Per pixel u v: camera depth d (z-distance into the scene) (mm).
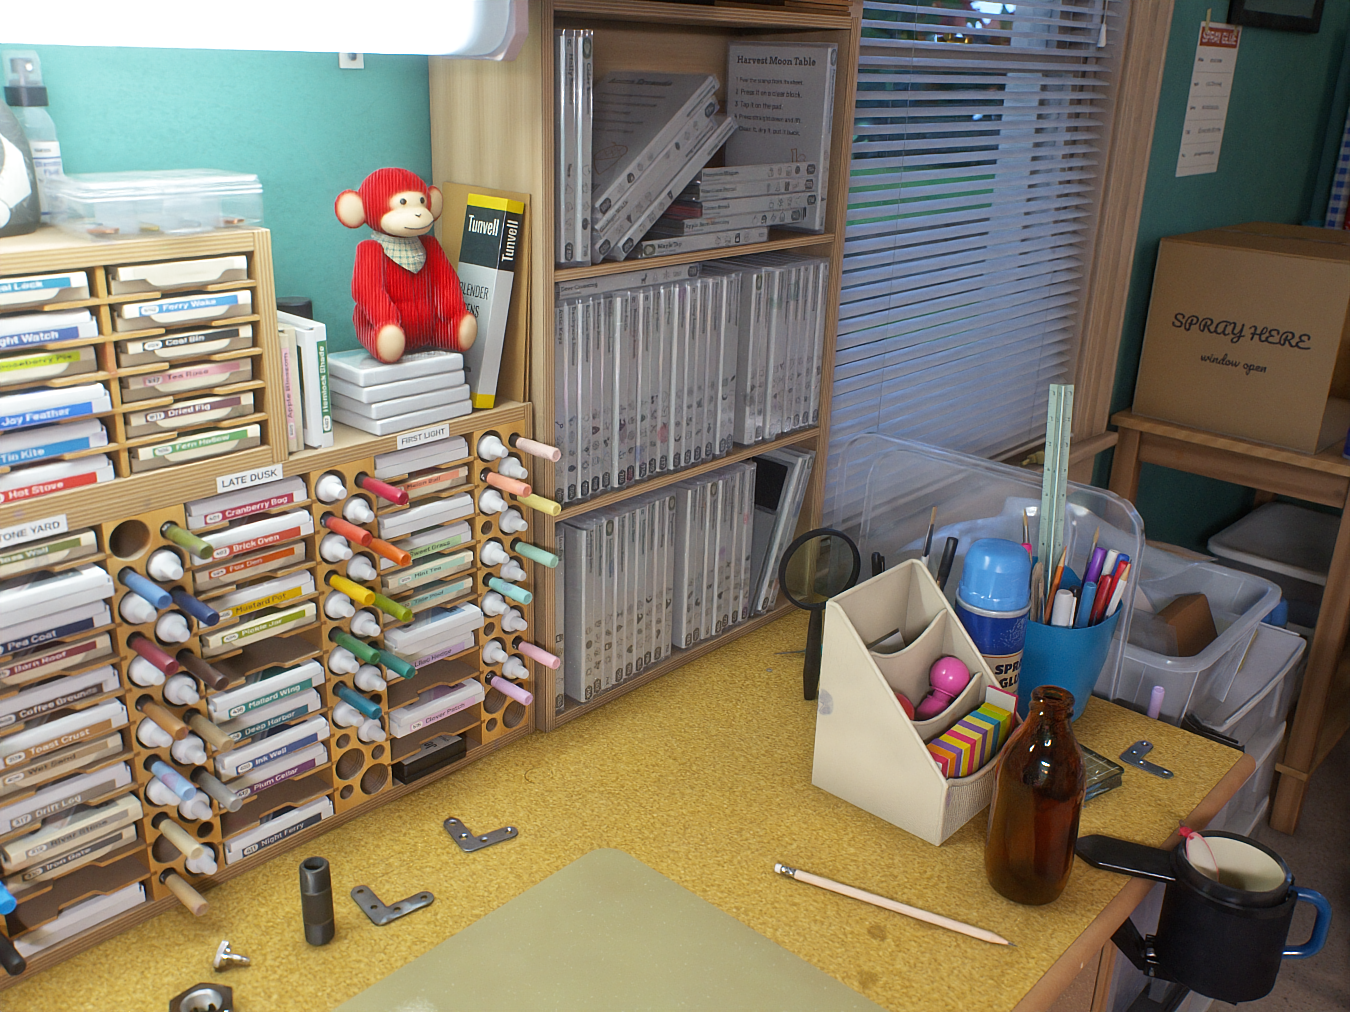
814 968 863
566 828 1012
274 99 949
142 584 789
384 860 965
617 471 1134
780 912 920
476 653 1077
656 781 1081
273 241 979
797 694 1238
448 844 987
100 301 753
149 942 869
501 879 947
